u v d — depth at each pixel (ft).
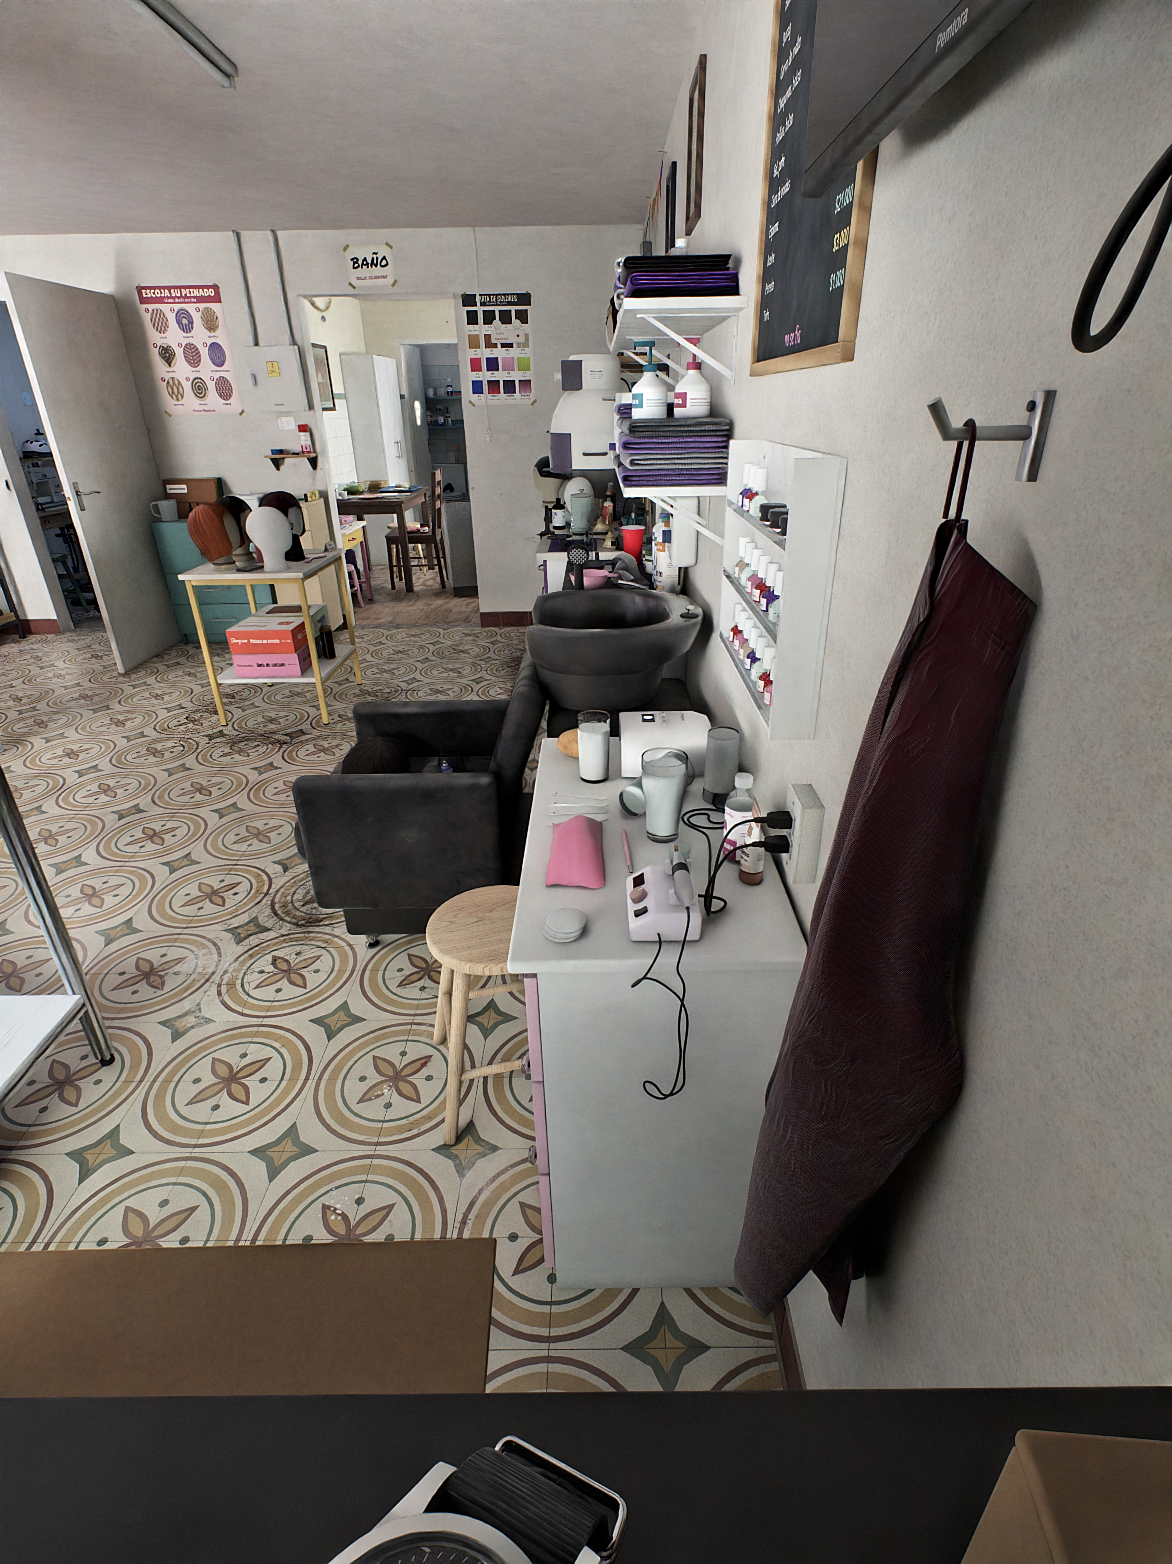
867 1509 0.467
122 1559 0.452
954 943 1.988
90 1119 5.791
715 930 3.662
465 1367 1.266
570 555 7.491
